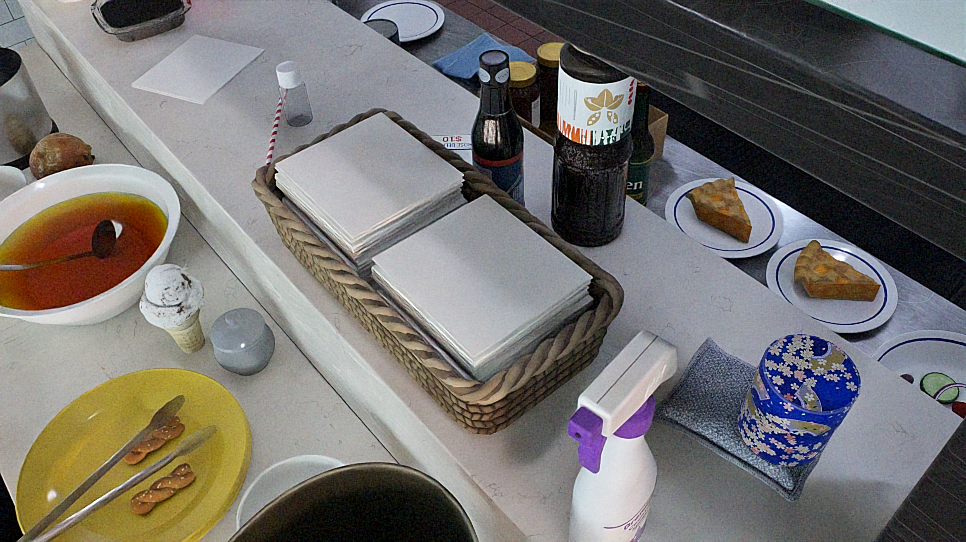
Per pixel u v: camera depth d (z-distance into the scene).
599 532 0.567
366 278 0.785
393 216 0.759
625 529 0.568
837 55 0.259
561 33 0.344
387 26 1.511
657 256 0.851
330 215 0.759
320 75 1.126
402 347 0.706
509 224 0.744
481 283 0.693
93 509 0.855
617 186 0.814
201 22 1.250
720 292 0.812
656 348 0.477
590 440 0.444
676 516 0.647
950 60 0.258
